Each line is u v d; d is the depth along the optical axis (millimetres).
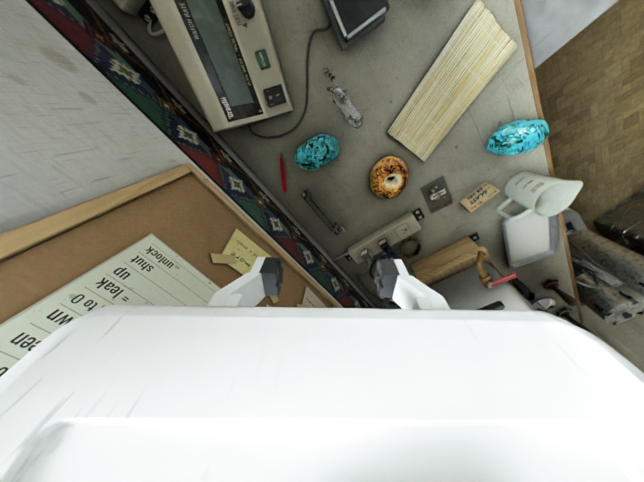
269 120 462
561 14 429
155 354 69
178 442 53
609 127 1265
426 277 584
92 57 302
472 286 507
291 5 372
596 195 1483
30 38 243
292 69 417
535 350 74
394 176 527
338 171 519
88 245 180
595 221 1576
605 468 51
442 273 571
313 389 62
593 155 1346
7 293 135
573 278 703
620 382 64
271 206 513
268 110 417
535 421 57
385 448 53
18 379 61
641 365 1364
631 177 1419
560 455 53
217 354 69
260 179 540
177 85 429
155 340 73
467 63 408
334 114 457
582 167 1384
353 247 613
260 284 120
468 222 594
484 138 483
